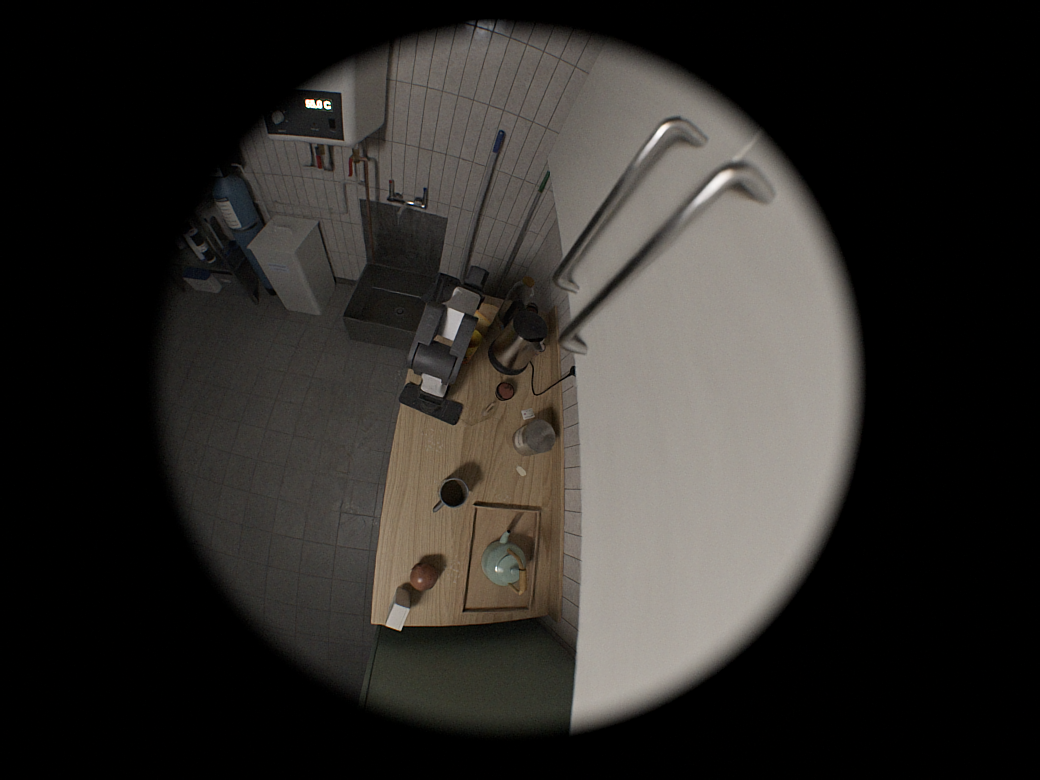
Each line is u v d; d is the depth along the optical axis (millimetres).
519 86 668
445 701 309
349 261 1532
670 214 146
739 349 97
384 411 1511
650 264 164
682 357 130
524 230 1267
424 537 609
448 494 673
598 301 167
